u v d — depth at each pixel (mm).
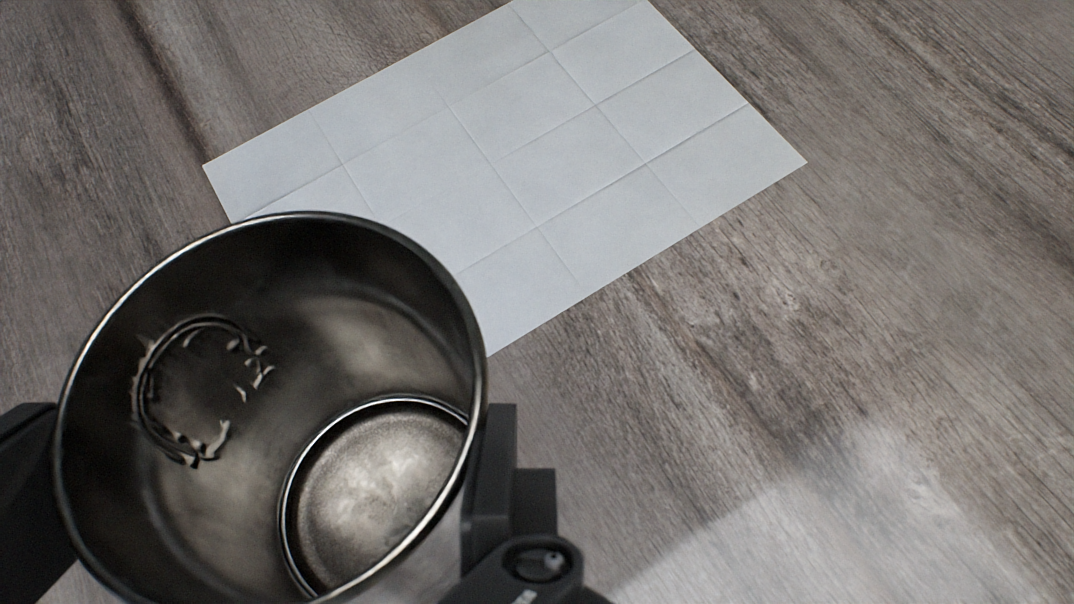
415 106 465
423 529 121
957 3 458
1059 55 435
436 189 438
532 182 433
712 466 357
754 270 397
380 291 172
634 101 451
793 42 458
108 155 473
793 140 428
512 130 450
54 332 423
